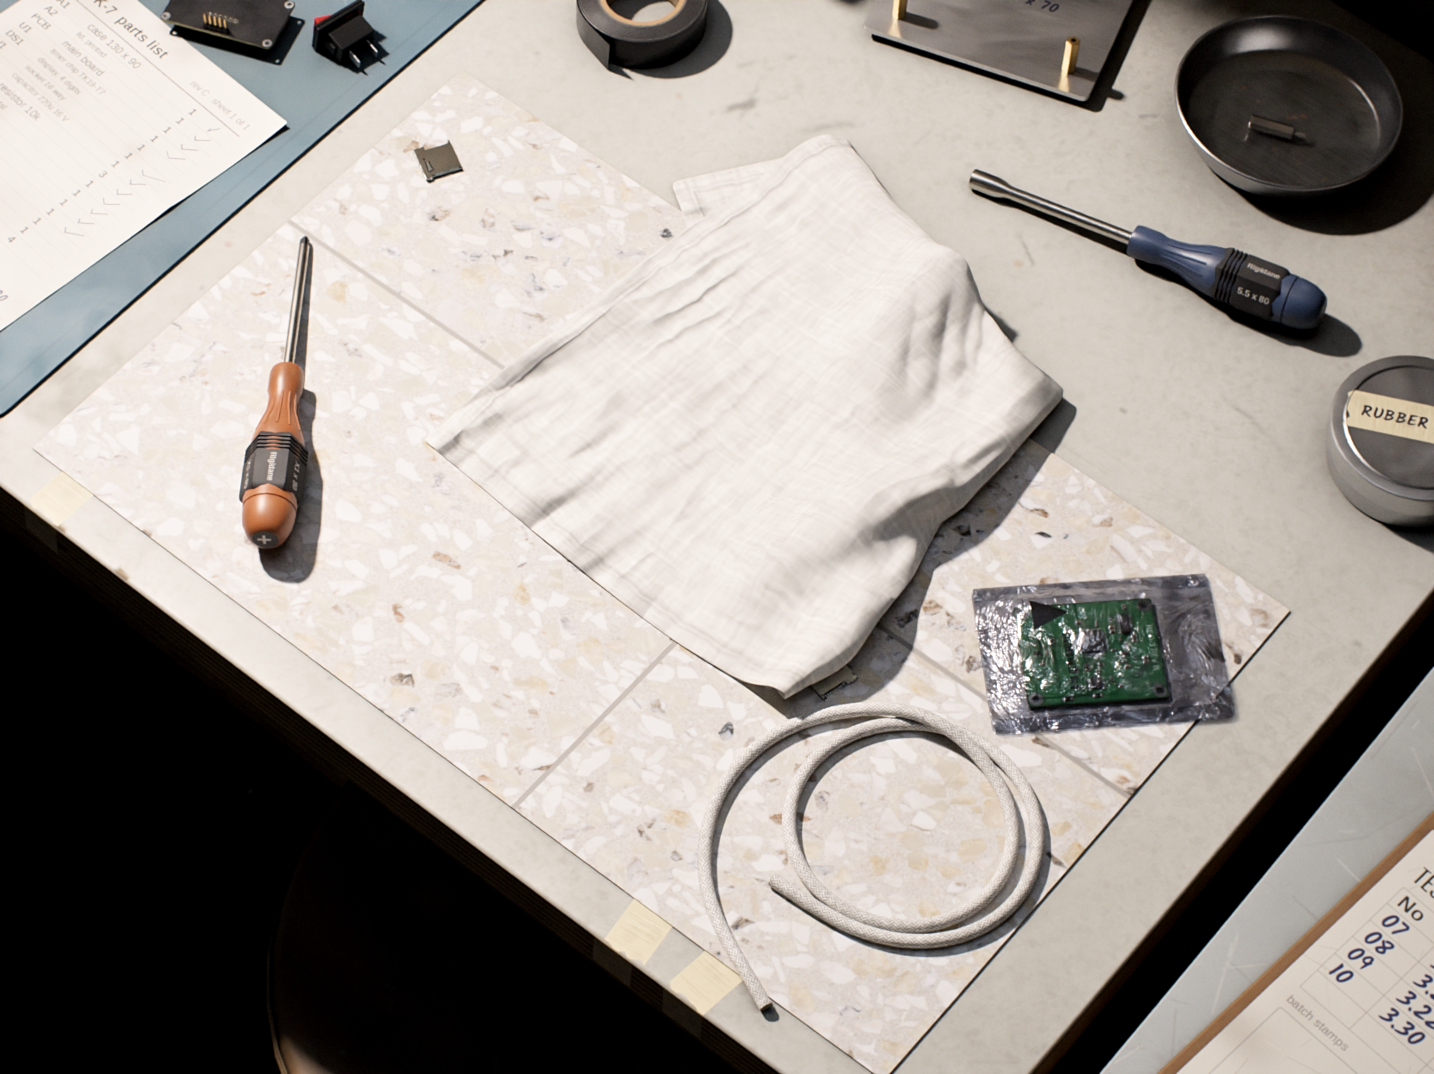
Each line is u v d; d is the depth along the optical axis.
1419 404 1.456
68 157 1.546
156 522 1.440
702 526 1.441
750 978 1.323
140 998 2.283
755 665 1.402
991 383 1.471
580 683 1.401
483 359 1.490
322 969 1.613
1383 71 1.568
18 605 2.453
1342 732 2.083
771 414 1.470
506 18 1.600
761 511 1.440
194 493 1.448
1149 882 1.357
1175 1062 1.310
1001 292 1.517
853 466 1.441
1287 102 1.580
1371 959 1.334
